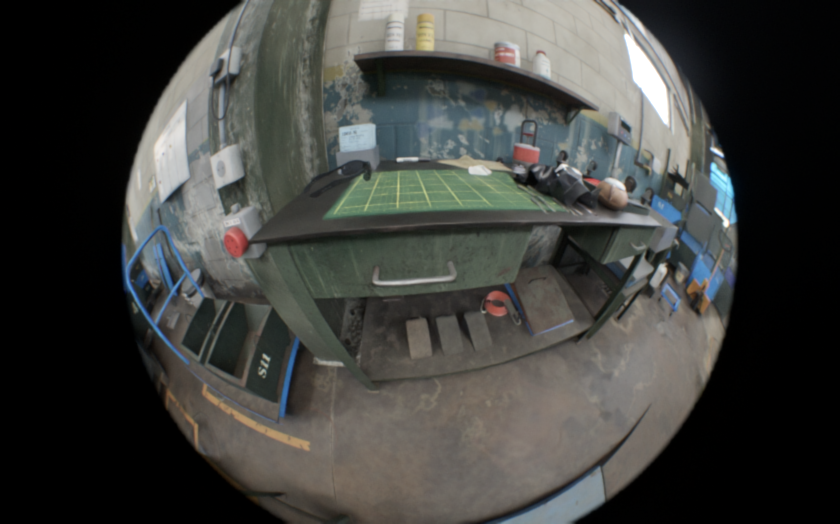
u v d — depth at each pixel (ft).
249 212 1.002
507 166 2.259
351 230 0.756
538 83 1.600
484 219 0.843
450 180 1.381
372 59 1.288
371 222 0.803
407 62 1.483
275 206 1.528
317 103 1.737
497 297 3.093
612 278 2.394
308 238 0.818
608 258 1.311
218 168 0.694
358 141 1.687
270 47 0.598
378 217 0.845
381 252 0.924
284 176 1.648
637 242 1.313
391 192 1.123
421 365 2.183
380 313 2.875
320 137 2.024
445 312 2.928
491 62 1.377
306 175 2.185
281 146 1.485
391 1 0.935
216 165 0.675
